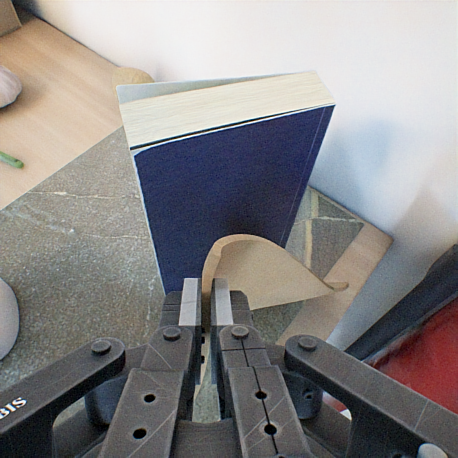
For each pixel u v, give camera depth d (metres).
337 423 0.106
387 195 0.354
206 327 0.143
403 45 0.259
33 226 0.359
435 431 0.079
